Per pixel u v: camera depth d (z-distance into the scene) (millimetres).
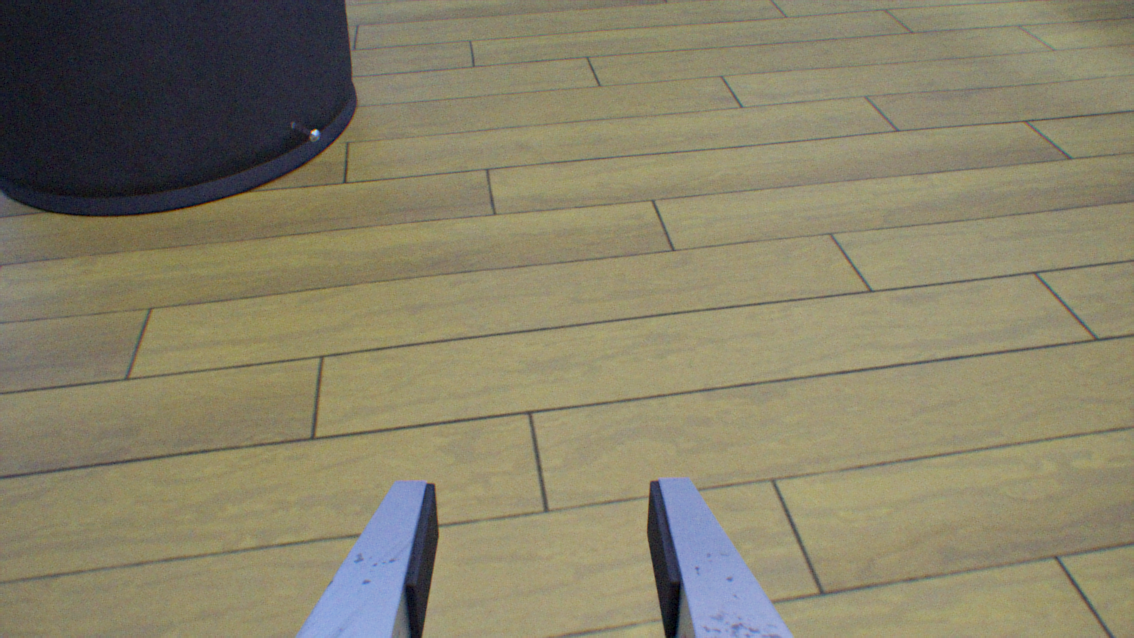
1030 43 655
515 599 289
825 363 378
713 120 561
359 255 448
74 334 401
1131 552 299
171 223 475
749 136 543
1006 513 313
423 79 618
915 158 518
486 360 383
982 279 423
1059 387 364
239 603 290
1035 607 283
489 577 296
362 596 146
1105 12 705
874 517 313
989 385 365
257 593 292
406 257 446
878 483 325
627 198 487
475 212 478
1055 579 291
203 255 450
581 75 619
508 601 289
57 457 342
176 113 447
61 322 409
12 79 416
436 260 443
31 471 336
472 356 385
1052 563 296
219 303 418
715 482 327
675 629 159
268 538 310
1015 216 467
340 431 351
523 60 642
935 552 301
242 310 414
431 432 350
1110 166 508
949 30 677
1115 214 467
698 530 165
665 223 467
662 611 164
